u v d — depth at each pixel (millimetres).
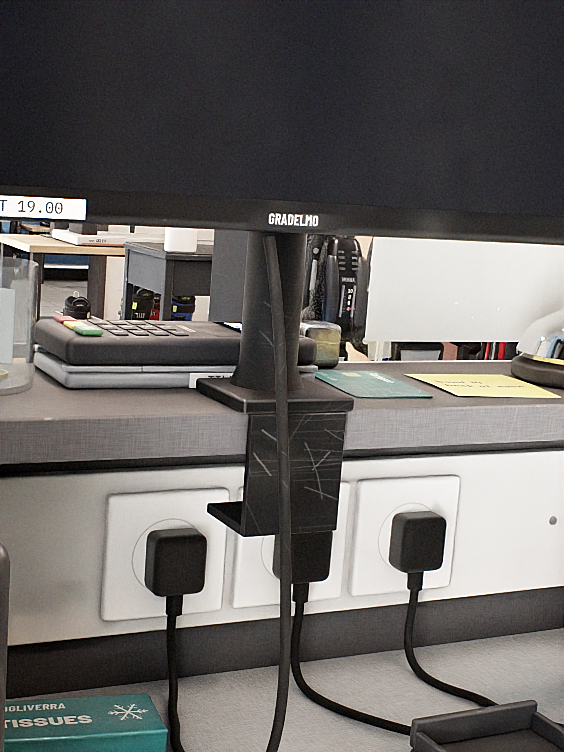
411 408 759
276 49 615
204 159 609
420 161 663
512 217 697
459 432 777
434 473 930
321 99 631
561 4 685
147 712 762
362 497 895
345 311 1463
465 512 950
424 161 664
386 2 637
